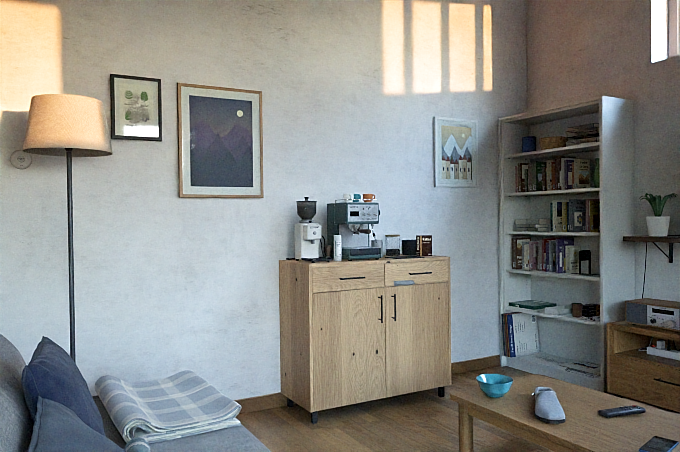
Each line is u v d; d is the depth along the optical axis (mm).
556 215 4045
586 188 3726
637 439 1857
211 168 3285
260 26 3441
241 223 3392
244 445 1825
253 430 3116
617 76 3851
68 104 2517
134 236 3097
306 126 3595
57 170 2912
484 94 4321
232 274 3367
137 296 3107
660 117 3597
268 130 3471
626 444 1818
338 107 3706
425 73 4048
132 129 3072
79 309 2966
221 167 3313
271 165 3482
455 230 4192
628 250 3716
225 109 3322
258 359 3450
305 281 3181
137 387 2354
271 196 3484
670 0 3710
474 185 4250
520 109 4506
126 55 3070
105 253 3026
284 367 3460
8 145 2806
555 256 4059
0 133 2789
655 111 3625
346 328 3261
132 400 2070
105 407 2108
